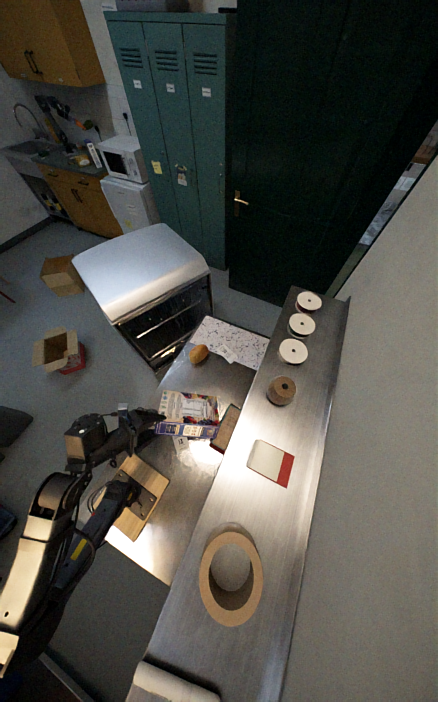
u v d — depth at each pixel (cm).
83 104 213.0
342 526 28.9
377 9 78.2
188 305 147.6
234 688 29.1
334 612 24.5
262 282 216.7
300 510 39.6
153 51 130.4
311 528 36.3
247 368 100.0
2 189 259.3
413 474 21.7
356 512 27.4
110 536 67.8
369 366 38.7
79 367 189.2
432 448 20.8
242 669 30.0
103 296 111.6
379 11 78.4
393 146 105.8
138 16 121.4
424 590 16.8
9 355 199.0
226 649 30.9
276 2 86.7
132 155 187.9
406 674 15.8
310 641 26.4
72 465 42.0
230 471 42.8
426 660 15.0
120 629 112.1
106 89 193.6
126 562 125.6
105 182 212.5
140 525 68.1
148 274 121.1
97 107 209.6
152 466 78.3
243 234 182.2
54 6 145.1
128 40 131.3
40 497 36.7
